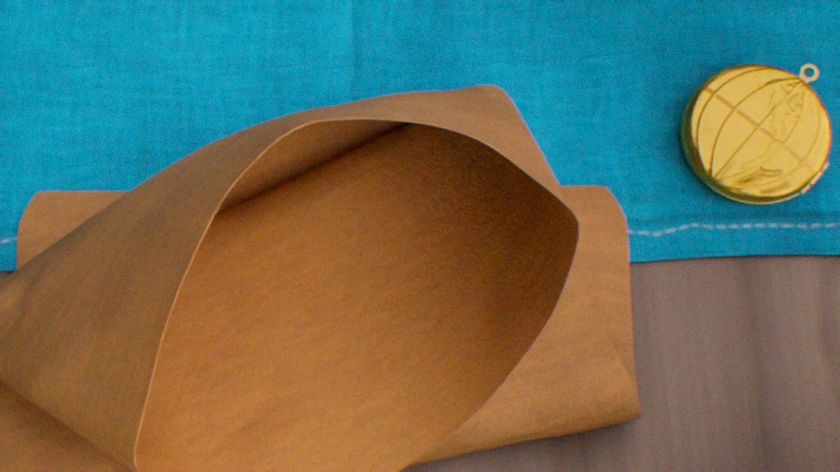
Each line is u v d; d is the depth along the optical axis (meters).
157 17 0.488
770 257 0.465
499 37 0.482
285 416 0.445
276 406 0.446
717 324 0.461
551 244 0.431
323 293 0.455
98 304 0.420
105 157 0.479
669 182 0.470
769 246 0.464
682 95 0.475
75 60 0.486
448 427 0.435
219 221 0.461
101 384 0.412
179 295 0.458
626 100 0.476
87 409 0.414
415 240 0.457
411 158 0.461
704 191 0.469
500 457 0.456
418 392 0.441
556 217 0.430
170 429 0.445
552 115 0.476
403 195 0.459
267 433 0.443
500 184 0.455
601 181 0.471
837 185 0.467
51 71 0.485
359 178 0.459
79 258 0.436
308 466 0.439
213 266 0.458
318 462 0.439
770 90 0.467
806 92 0.466
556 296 0.423
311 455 0.440
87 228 0.445
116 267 0.421
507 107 0.455
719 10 0.480
